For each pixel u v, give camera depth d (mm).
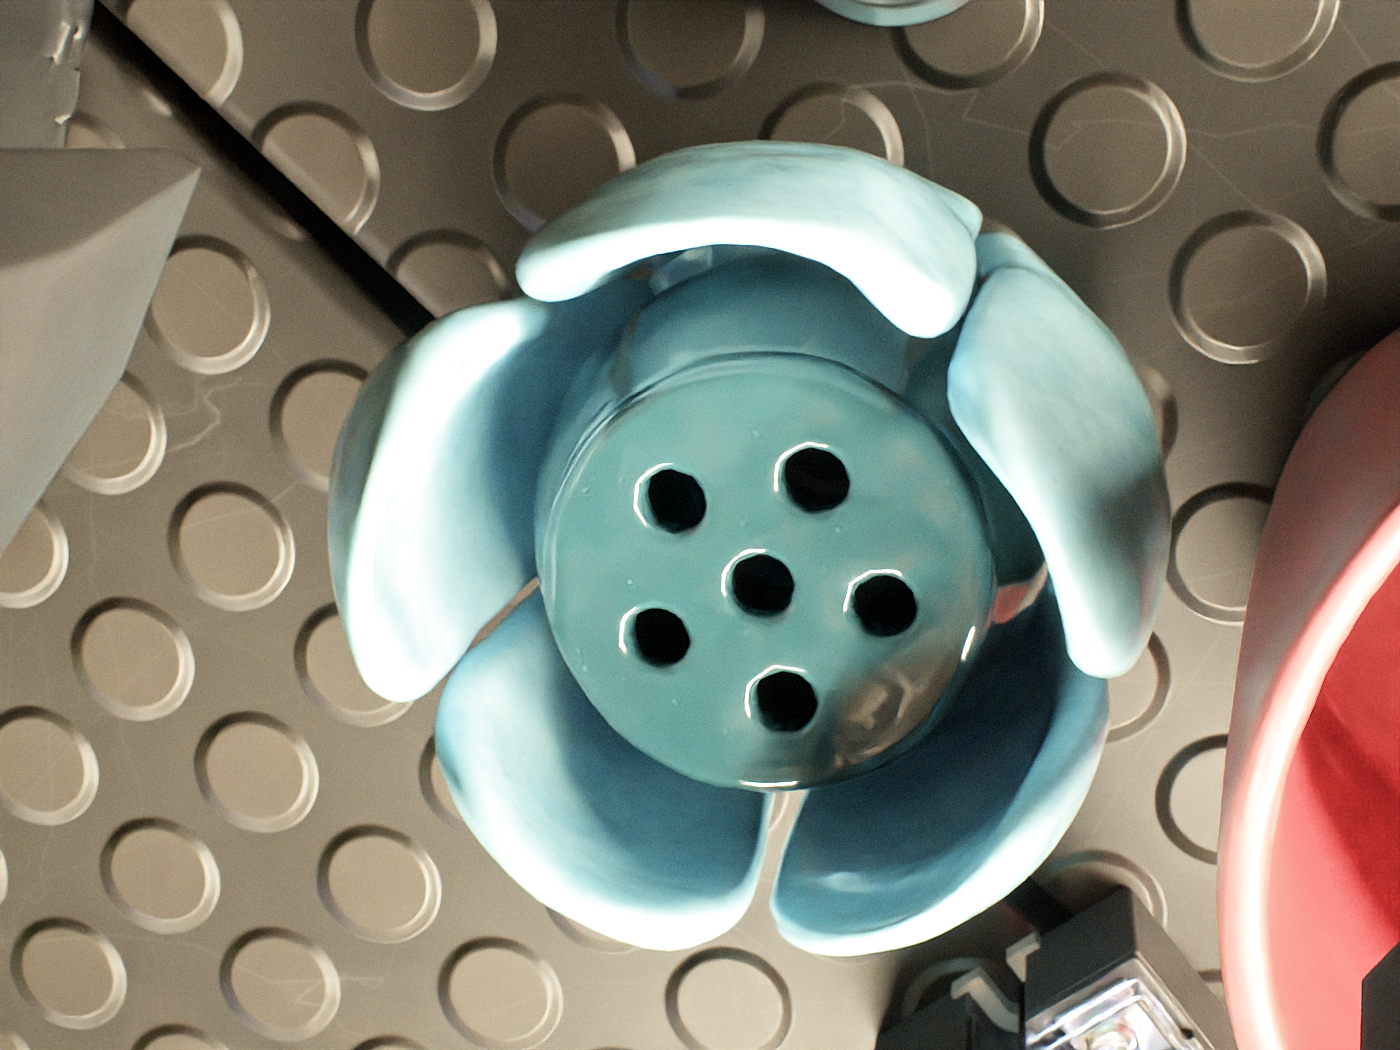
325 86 253
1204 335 243
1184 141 237
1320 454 196
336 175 256
